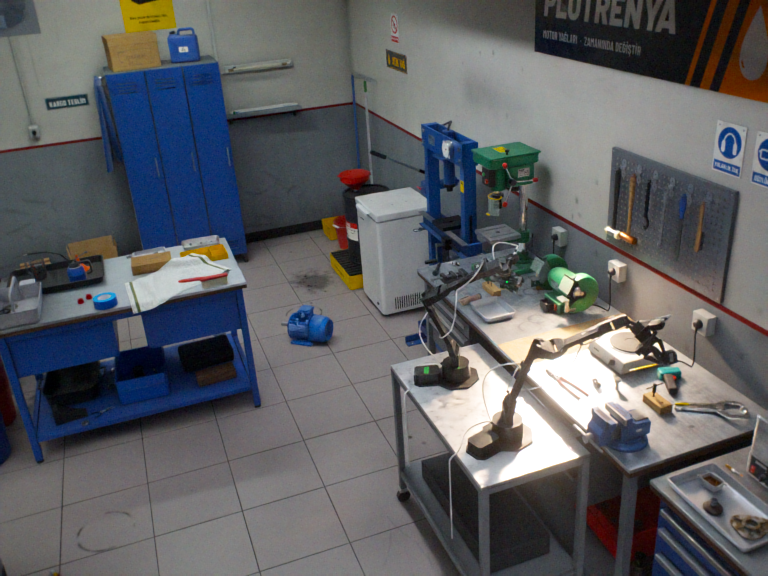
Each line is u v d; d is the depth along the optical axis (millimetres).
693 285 3184
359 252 6353
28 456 4468
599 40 3474
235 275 4508
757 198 2785
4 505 4083
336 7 6841
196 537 3774
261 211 7326
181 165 6387
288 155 7208
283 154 7187
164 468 4288
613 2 3325
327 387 4951
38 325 4081
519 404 3231
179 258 4670
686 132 3065
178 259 4649
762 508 2479
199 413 4767
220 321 4488
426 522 3771
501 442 2982
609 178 3623
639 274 3554
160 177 6363
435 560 3541
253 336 5649
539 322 3710
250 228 7352
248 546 3696
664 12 3039
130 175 6269
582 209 3898
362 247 5914
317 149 7289
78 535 3839
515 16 4134
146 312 4287
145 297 4293
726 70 2796
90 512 3990
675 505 2549
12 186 6444
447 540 3354
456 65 4958
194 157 6401
